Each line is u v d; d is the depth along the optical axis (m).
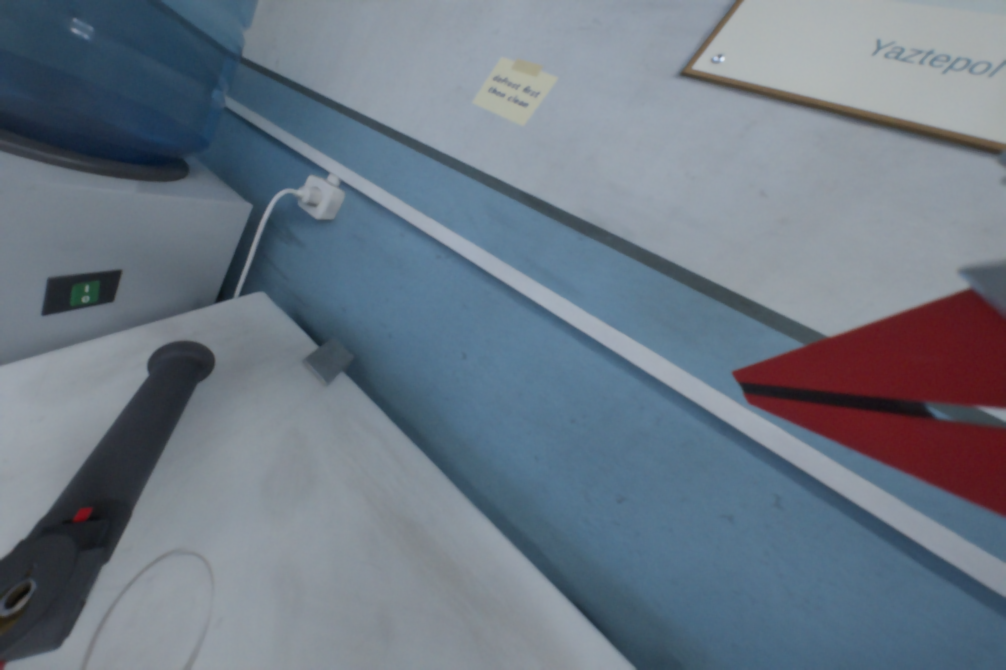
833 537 0.236
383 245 0.433
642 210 0.288
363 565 0.193
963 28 0.199
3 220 0.216
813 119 0.235
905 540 0.219
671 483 0.283
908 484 0.218
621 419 0.301
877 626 0.226
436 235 0.377
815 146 0.235
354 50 0.450
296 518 0.197
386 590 0.187
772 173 0.246
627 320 0.296
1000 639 0.201
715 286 0.265
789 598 0.248
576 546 0.323
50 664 0.114
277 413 0.259
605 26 0.299
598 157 0.304
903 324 0.061
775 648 0.253
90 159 0.276
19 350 0.276
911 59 0.209
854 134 0.226
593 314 0.310
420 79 0.398
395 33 0.415
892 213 0.218
